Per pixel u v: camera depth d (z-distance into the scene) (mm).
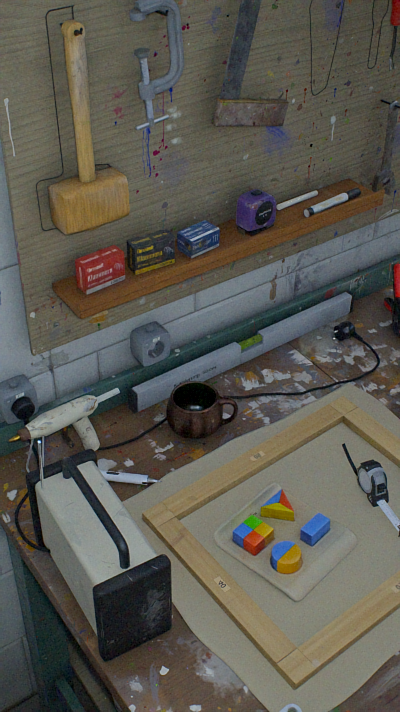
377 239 2005
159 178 1478
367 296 2047
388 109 1725
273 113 1489
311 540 1444
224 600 1367
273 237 1576
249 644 1328
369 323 1966
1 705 2130
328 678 1286
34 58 1227
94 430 1602
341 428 1698
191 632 1344
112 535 1225
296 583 1392
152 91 1318
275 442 1640
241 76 1414
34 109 1270
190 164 1501
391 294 2055
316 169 1697
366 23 1565
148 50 1281
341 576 1425
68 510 1317
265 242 1571
